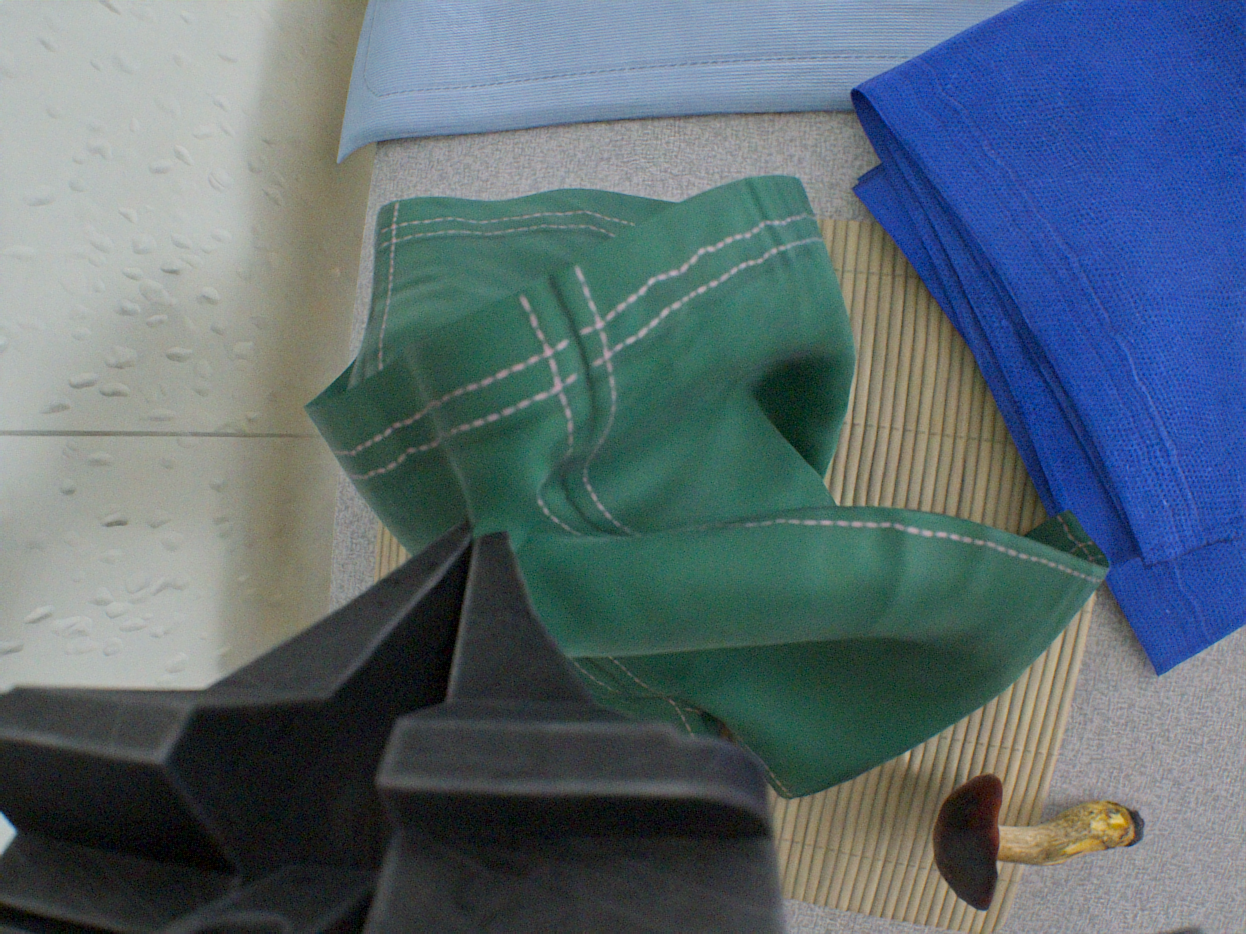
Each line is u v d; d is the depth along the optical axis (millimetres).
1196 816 159
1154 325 150
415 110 218
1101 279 153
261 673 76
